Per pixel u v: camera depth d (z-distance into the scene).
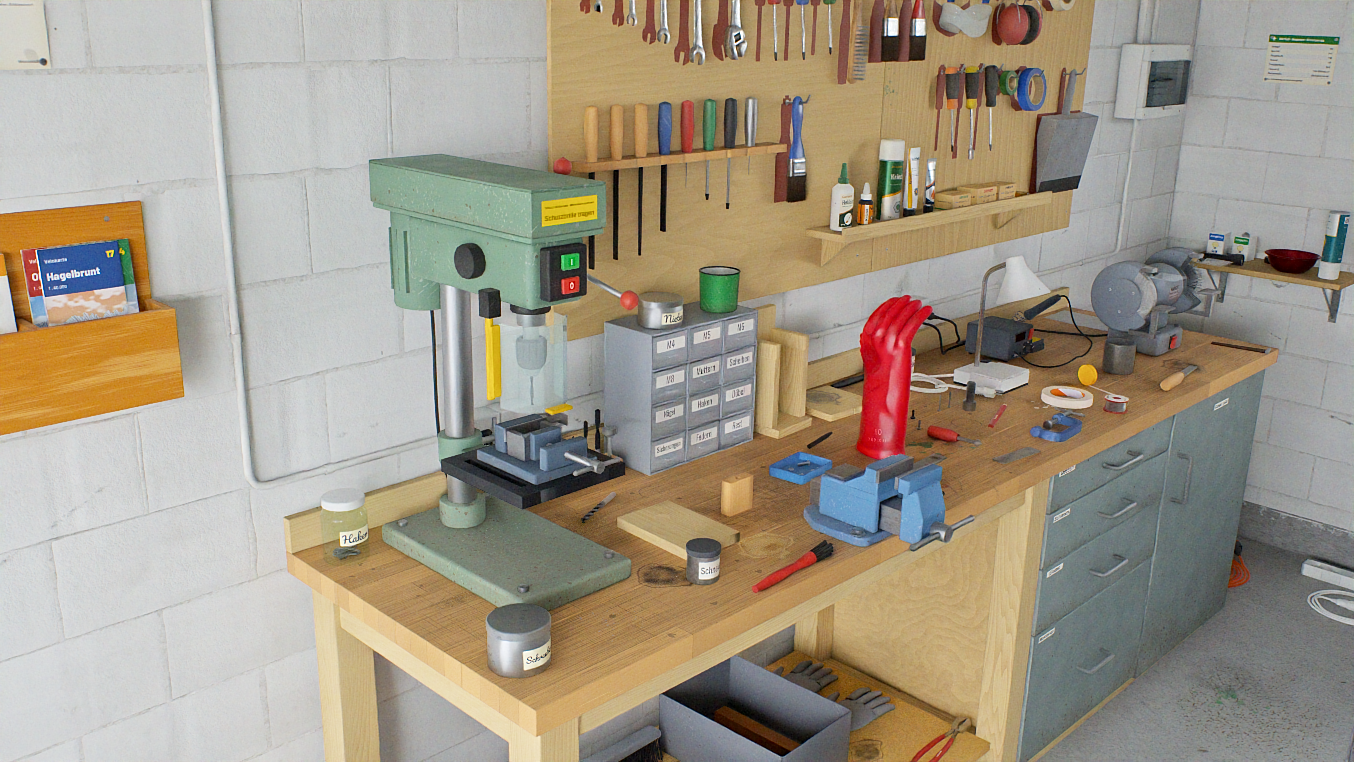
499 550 1.929
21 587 1.714
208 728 1.979
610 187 2.303
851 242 2.757
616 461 1.777
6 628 1.712
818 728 2.645
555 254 1.689
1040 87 3.275
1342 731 3.117
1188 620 3.374
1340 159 3.811
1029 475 2.411
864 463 2.426
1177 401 2.882
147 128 1.697
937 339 3.250
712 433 2.444
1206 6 4.003
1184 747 3.036
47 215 1.618
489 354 1.772
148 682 1.885
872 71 2.796
